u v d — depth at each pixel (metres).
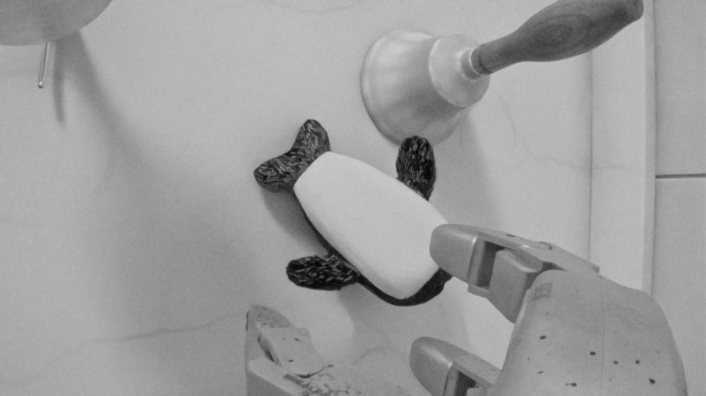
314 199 0.242
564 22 0.178
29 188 0.218
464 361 0.189
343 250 0.235
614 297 0.104
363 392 0.104
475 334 0.333
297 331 0.131
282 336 0.126
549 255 0.152
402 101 0.277
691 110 0.316
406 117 0.284
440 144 0.316
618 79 0.353
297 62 0.274
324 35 0.280
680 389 0.076
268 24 0.266
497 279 0.161
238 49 0.259
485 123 0.332
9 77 0.213
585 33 0.174
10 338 0.215
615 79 0.356
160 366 0.246
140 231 0.240
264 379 0.104
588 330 0.089
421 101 0.269
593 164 0.376
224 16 0.255
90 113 0.229
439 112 0.272
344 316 0.290
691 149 0.316
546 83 0.357
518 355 0.090
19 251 0.217
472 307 0.331
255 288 0.267
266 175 0.251
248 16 0.261
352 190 0.240
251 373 0.106
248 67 0.262
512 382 0.084
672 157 0.330
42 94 0.219
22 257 0.217
